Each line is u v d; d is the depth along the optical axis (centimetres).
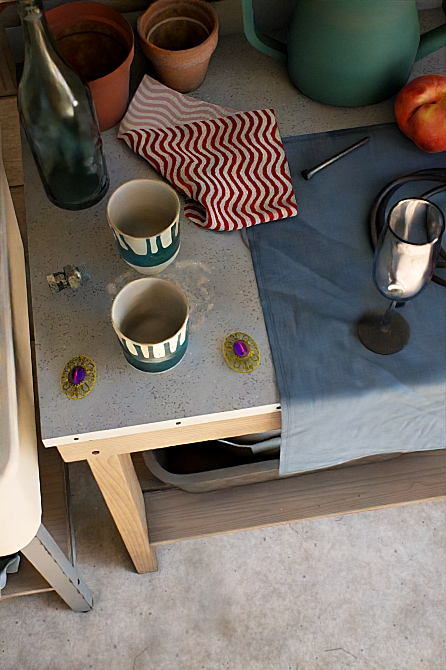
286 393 97.4
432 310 101.9
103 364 99.8
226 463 158.4
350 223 107.5
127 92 112.7
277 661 161.0
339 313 102.0
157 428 98.0
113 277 104.9
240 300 103.1
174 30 116.3
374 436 109.7
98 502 175.0
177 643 162.7
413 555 169.1
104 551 170.6
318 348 100.0
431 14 122.9
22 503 105.3
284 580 167.4
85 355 100.3
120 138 113.7
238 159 111.5
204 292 103.7
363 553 169.4
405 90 107.7
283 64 119.3
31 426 119.7
